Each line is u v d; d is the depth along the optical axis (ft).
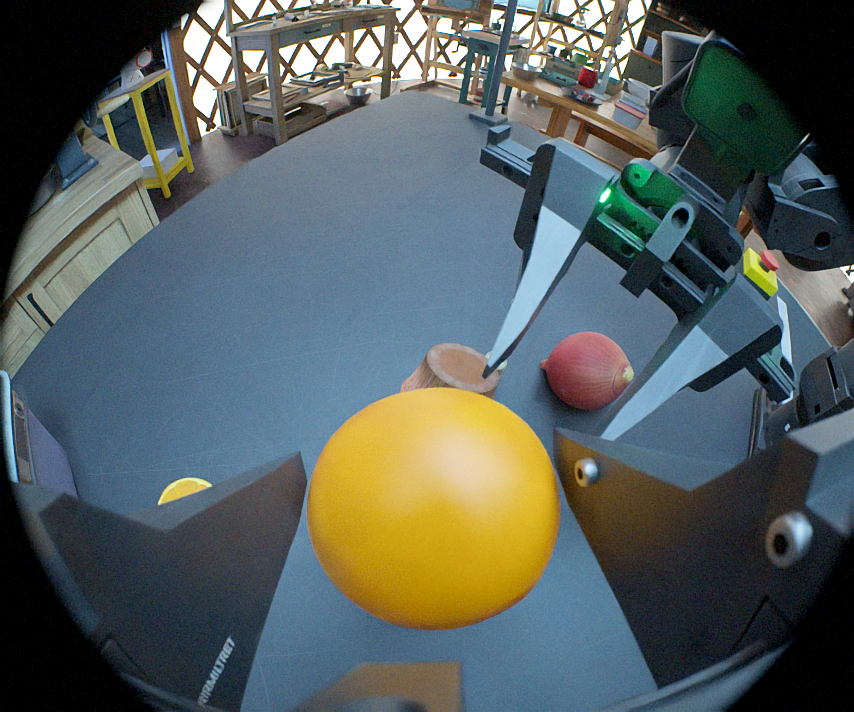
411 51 8.954
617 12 6.141
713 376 0.439
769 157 0.273
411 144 1.890
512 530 0.258
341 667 0.750
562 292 1.428
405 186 1.664
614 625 0.855
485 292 1.379
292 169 1.686
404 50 8.932
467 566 0.253
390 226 1.507
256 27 4.849
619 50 9.181
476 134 2.042
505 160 0.481
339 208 1.542
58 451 0.783
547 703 0.733
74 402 0.965
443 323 1.289
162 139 7.503
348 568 0.269
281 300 1.269
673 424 1.198
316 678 0.723
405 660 0.781
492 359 0.365
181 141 5.664
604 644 0.826
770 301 1.695
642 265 0.426
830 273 8.839
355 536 0.262
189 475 0.938
